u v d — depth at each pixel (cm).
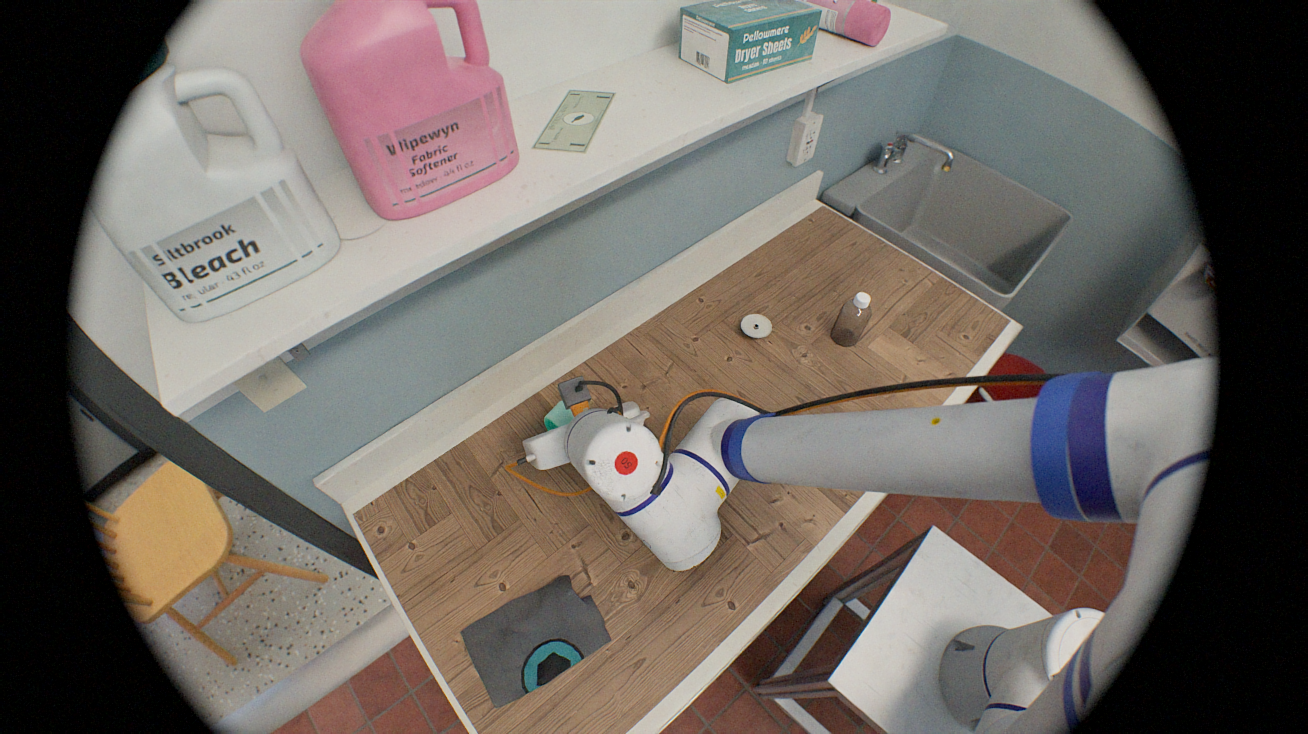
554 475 91.4
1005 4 124.8
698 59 68.5
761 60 66.7
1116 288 143.0
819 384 102.9
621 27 68.0
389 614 152.3
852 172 152.7
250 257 39.7
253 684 136.6
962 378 46.3
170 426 57.6
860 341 109.7
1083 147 130.3
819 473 53.1
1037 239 151.9
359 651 145.0
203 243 36.4
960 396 101.0
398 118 41.5
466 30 43.8
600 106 62.6
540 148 56.7
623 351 108.6
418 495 89.1
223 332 40.6
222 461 66.5
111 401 49.7
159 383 37.3
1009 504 171.9
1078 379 33.7
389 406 84.7
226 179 34.8
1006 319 113.4
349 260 45.7
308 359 68.0
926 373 104.3
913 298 117.5
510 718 68.0
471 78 44.0
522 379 102.1
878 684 80.2
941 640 83.9
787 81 67.3
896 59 126.0
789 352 108.0
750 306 116.3
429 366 85.3
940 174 167.0
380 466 89.3
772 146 113.4
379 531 84.9
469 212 49.7
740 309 115.7
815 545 83.2
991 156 154.4
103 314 44.8
